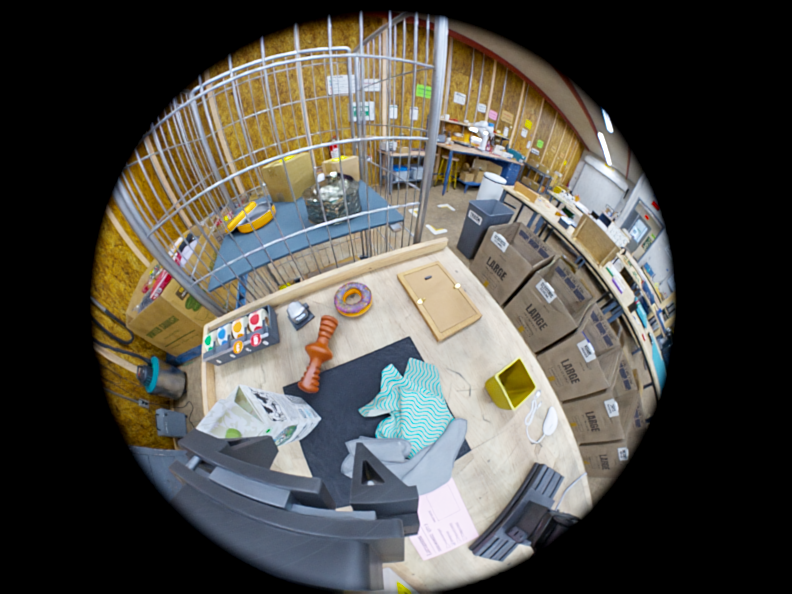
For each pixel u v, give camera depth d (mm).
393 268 559
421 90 1538
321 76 1024
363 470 73
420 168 2477
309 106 1365
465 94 1628
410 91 1538
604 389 556
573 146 2804
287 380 369
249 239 523
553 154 3164
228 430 112
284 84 931
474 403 341
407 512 50
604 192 3122
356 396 354
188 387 973
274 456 83
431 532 170
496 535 114
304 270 1726
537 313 1109
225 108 784
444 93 1612
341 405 342
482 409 331
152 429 428
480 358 399
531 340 1224
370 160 724
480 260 1552
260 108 1072
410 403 324
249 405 152
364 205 605
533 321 1166
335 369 386
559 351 951
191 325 906
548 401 315
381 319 461
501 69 978
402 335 437
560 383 952
